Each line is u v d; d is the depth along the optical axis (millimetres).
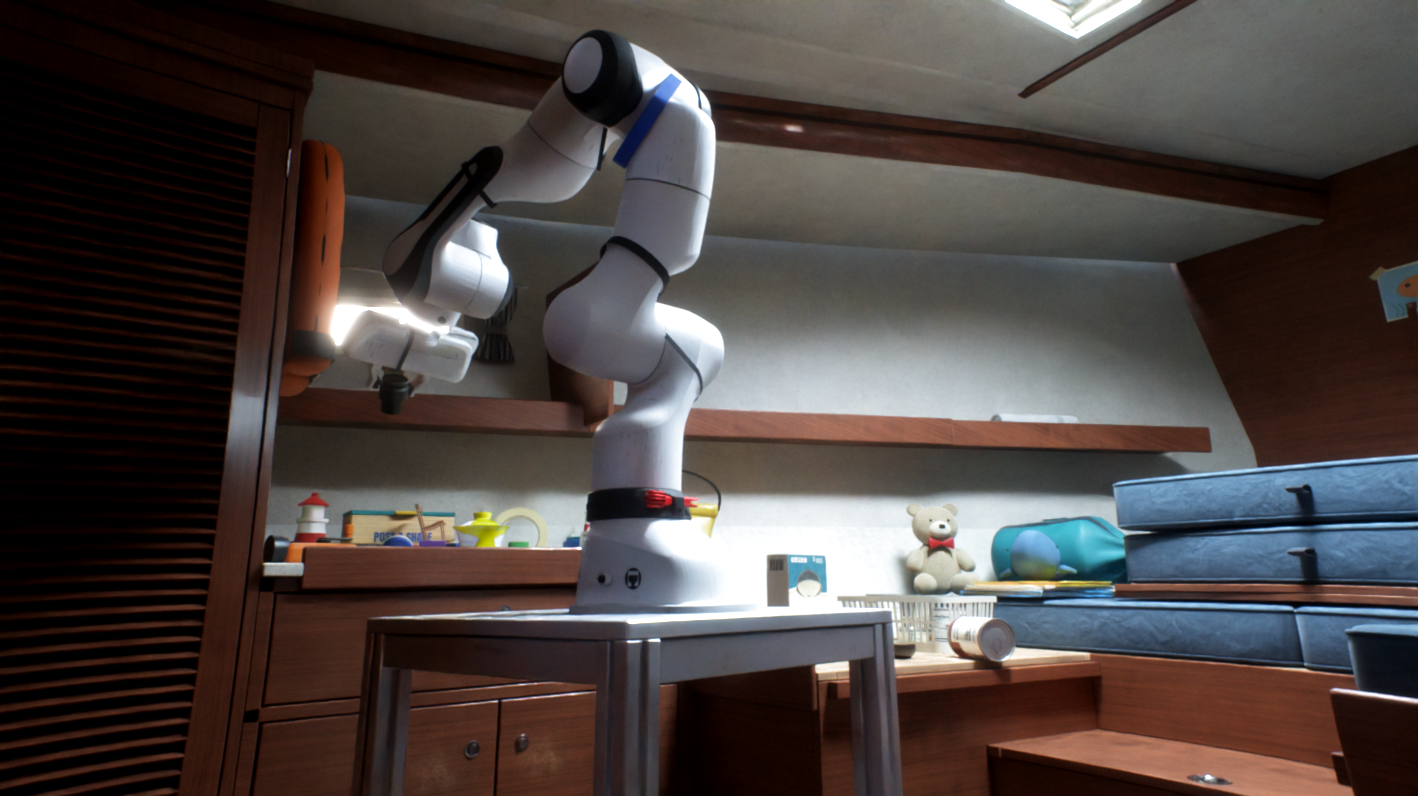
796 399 2585
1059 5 1991
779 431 2336
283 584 1343
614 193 2457
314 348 1474
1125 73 2236
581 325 1026
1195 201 2596
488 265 1334
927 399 2694
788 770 1454
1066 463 2698
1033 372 2817
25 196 1270
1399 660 826
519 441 2314
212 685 1274
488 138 2150
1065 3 1998
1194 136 2522
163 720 1243
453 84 1945
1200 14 2031
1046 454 2693
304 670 1338
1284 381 2794
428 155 2231
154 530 1269
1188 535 1757
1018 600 2000
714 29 2067
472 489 2239
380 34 1904
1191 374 2932
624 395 2451
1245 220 2765
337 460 2155
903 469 2584
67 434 1237
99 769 1198
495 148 1237
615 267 1070
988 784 1588
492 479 2263
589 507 1058
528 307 2496
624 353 1058
